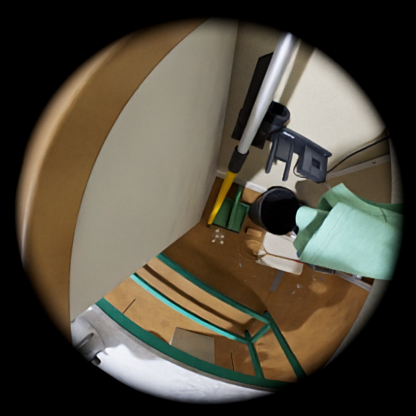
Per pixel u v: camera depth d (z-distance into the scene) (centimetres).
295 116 22.1
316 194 54.0
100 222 5.3
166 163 10.5
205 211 87.7
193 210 38.6
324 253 16.2
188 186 21.6
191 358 25.2
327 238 14.9
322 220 18.9
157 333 83.7
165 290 85.4
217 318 84.6
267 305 84.9
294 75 13.8
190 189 24.1
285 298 85.1
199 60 7.0
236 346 83.2
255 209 68.4
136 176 7.2
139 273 85.9
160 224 14.6
